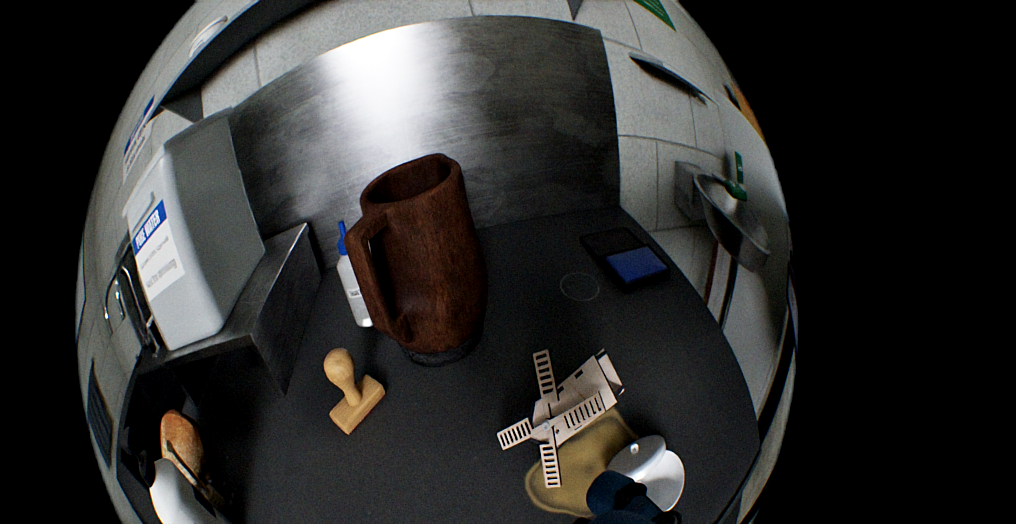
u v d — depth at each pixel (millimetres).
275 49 371
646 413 264
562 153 521
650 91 431
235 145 450
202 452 283
